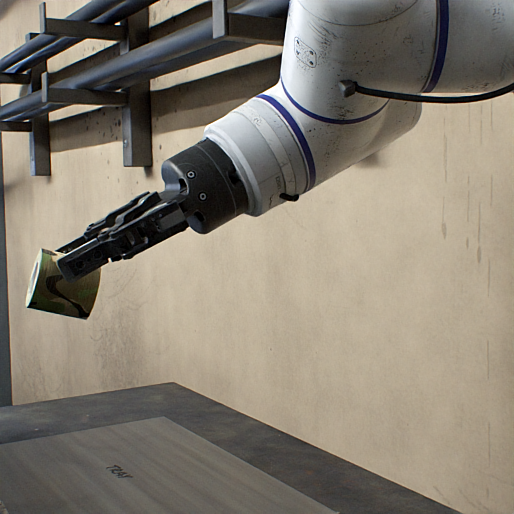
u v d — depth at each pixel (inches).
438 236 38.91
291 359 50.83
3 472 26.23
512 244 35.00
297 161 27.02
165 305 67.16
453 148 37.73
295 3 23.25
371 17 21.92
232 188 26.61
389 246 42.07
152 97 67.19
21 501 23.70
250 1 41.17
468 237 37.21
